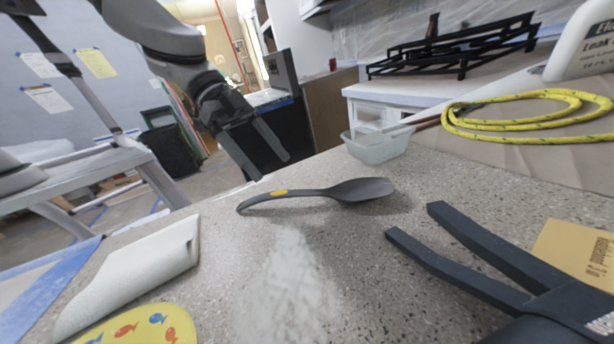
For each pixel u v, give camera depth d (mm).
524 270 192
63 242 2269
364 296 225
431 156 416
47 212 994
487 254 217
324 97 1977
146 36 306
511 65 755
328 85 1944
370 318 208
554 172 316
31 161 2433
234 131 1500
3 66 2609
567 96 466
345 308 220
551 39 876
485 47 738
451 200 310
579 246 231
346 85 2010
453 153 405
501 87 618
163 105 3145
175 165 2896
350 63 2055
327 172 457
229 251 326
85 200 3096
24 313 330
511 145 387
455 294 212
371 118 1108
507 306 177
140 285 296
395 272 239
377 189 351
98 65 2784
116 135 812
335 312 219
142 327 246
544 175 314
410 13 1353
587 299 167
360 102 1120
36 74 2684
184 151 2862
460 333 189
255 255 307
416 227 283
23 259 2182
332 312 220
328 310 222
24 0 679
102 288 300
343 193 371
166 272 302
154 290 302
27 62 2635
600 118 398
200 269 311
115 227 2276
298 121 1648
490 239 223
